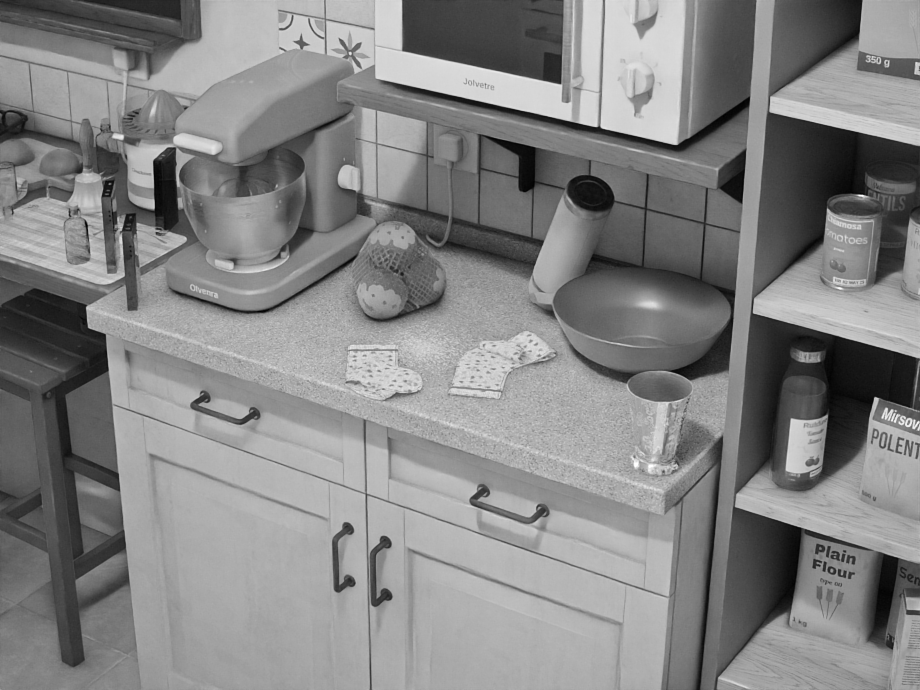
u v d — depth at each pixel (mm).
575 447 2513
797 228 2504
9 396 3925
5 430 3980
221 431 2882
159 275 2978
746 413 2515
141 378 2946
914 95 2305
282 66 2908
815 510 2523
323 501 2821
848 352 2774
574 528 2585
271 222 2828
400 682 2892
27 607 3688
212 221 2819
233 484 2918
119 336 2862
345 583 2846
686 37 2282
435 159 3043
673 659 2614
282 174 2963
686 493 2488
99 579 3781
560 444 2520
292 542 2897
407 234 2820
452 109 2497
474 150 2994
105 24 3304
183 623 3128
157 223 3099
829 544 2725
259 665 3063
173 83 3312
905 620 2546
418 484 2712
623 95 2353
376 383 2644
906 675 2588
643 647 2594
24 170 3329
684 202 2834
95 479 3677
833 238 2422
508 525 2639
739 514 2599
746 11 2424
